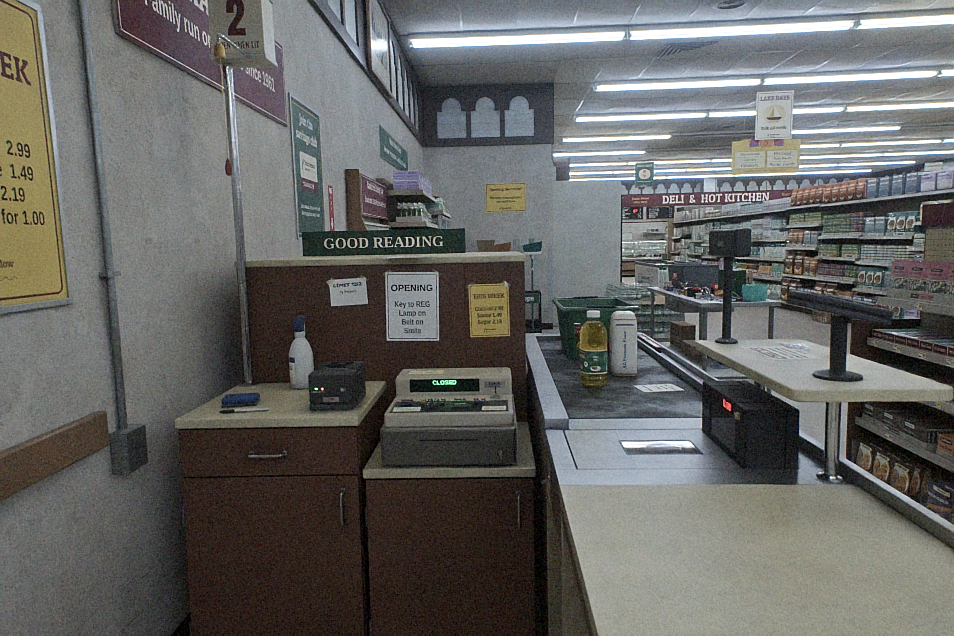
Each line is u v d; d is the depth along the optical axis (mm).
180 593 2216
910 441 2840
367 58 5522
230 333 2644
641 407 1958
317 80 4021
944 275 2742
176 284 2213
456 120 9680
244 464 1967
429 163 9769
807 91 10649
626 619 874
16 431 1487
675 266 6519
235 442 1959
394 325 2422
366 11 5399
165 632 2119
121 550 1881
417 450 1945
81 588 1707
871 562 1018
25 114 1527
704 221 18080
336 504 1972
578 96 10507
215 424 1950
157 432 2078
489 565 1978
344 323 2428
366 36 5501
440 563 1983
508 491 1949
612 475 1400
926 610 890
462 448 1939
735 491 1302
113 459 1831
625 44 7790
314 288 2417
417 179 5904
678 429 1726
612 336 2405
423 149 9748
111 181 1860
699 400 2029
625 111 11841
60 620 1629
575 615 1386
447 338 2422
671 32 7118
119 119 1908
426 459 1947
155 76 2114
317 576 2001
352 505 1971
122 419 1859
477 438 1934
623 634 841
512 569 1977
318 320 2430
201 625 2032
